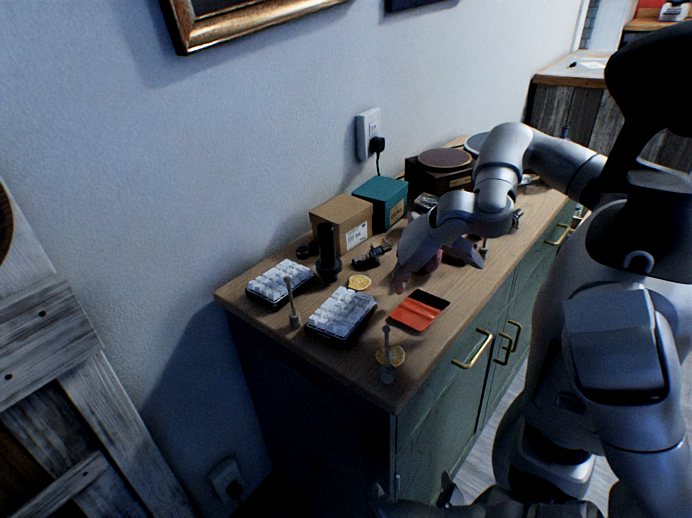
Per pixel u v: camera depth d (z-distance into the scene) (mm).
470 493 1313
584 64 1968
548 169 590
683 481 342
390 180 1018
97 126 605
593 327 354
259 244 935
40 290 552
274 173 899
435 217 633
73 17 541
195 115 716
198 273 831
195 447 994
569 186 576
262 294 788
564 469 600
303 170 965
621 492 411
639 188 385
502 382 1411
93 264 666
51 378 601
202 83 706
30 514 675
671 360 318
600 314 354
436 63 1254
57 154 578
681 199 377
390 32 1041
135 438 787
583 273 407
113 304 714
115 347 744
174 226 755
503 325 1084
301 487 1147
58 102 559
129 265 713
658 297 367
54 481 695
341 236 890
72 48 551
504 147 601
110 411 725
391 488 787
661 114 330
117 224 674
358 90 1021
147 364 809
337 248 909
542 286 494
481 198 566
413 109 1240
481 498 666
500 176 577
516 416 784
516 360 1488
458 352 833
